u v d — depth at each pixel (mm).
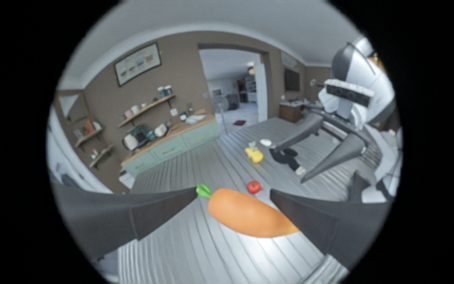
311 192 246
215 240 203
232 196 72
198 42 629
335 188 178
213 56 1672
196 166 565
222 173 478
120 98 524
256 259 119
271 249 134
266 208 60
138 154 611
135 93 629
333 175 229
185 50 641
